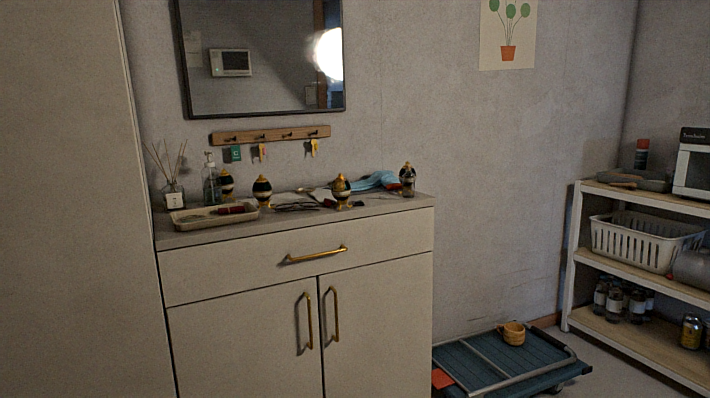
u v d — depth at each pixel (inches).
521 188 78.76
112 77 36.53
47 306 38.16
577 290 91.99
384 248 51.88
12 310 37.13
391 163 66.10
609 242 78.65
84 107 36.15
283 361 49.34
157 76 50.35
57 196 36.70
